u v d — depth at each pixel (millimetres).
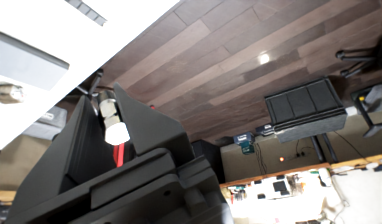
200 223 70
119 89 122
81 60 432
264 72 1749
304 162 2616
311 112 1805
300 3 1201
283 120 1899
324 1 1203
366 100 1445
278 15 1260
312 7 1232
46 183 74
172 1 336
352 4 1238
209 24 1273
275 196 2106
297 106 1886
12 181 1772
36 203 67
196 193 66
